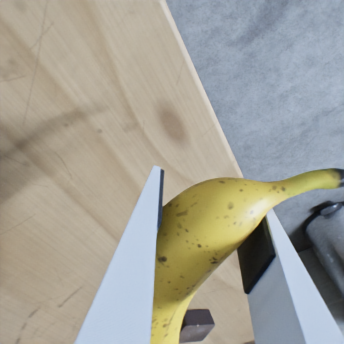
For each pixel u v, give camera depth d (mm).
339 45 1329
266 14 1190
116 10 174
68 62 185
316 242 1949
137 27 181
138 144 228
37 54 179
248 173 1665
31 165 221
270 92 1394
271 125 1505
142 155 235
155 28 183
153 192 149
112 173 239
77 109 203
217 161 253
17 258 273
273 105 1439
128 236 126
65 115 204
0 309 309
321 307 131
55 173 229
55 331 352
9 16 166
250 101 1400
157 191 151
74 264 293
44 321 336
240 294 389
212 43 1211
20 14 167
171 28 185
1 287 291
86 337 96
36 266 284
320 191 1871
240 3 1148
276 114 1472
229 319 422
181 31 1161
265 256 149
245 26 1200
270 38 1248
